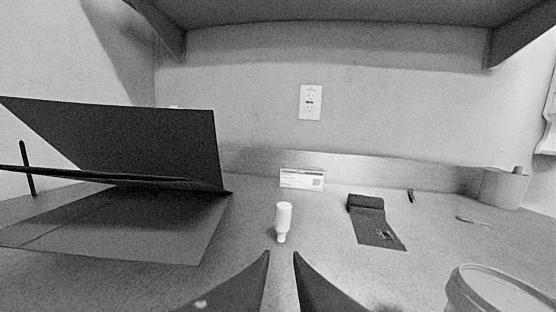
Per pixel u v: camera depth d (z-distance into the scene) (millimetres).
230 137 557
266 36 476
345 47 443
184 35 512
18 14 231
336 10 392
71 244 159
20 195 262
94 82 374
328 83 472
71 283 117
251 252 186
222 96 536
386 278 151
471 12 324
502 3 285
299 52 469
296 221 265
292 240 214
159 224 221
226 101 536
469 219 271
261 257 91
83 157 248
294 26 456
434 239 216
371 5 359
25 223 178
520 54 357
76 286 115
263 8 406
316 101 482
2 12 213
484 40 370
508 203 324
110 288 119
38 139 283
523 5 278
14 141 250
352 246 203
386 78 439
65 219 199
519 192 312
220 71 521
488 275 80
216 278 145
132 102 490
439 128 435
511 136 398
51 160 307
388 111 455
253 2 385
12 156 249
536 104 370
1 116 232
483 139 416
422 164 436
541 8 264
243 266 164
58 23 286
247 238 213
